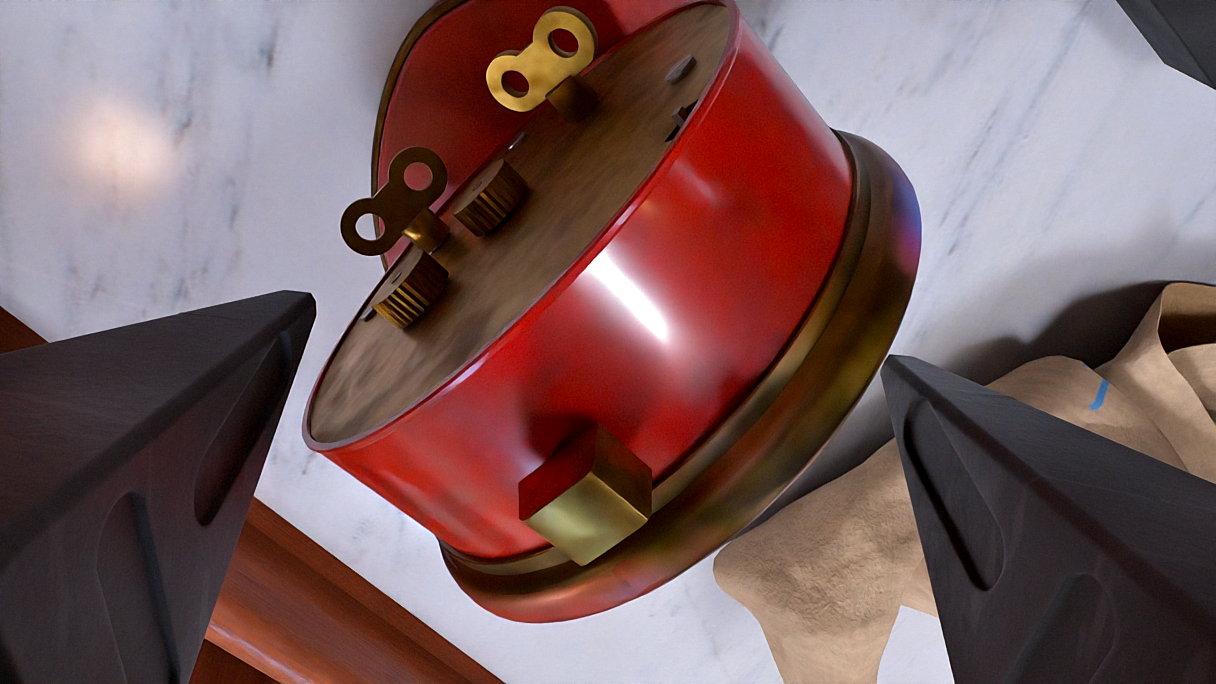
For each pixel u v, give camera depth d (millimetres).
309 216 158
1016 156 169
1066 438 83
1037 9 152
